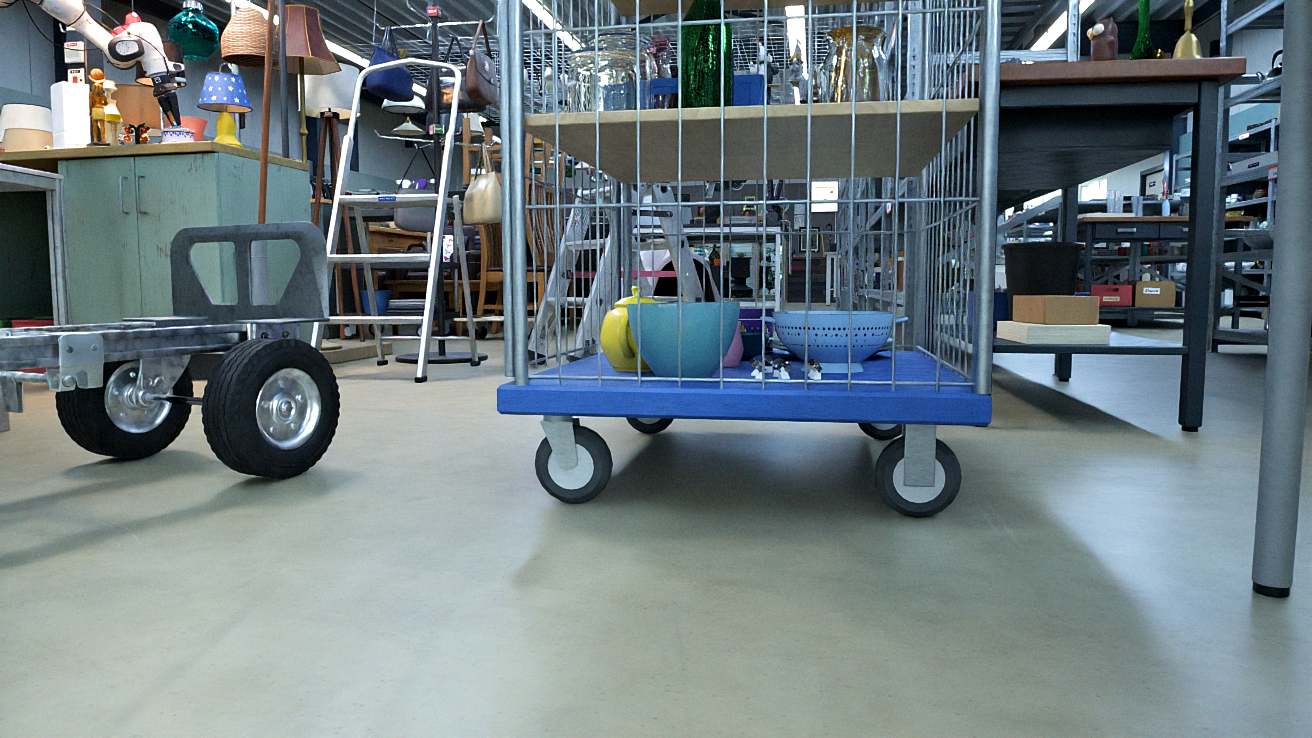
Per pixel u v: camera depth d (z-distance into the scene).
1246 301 4.358
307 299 1.676
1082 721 0.685
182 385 1.812
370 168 16.993
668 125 1.304
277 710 0.708
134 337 1.383
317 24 3.802
